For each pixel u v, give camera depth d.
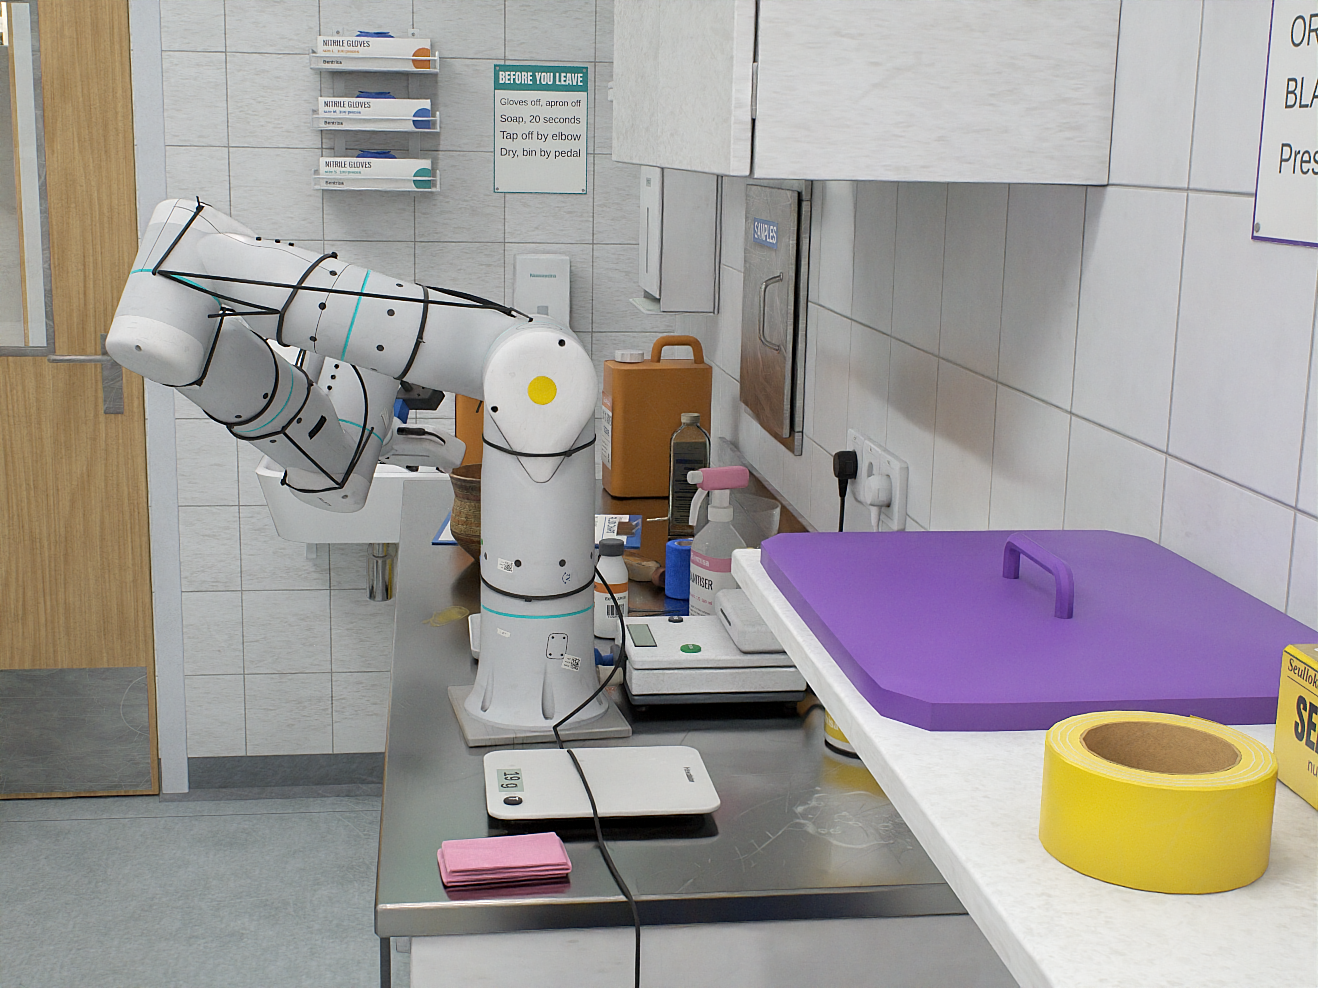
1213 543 1.230
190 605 3.894
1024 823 0.792
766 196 2.708
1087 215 1.461
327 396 2.059
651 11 1.841
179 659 3.912
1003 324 1.676
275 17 3.664
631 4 2.019
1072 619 1.068
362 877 3.576
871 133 1.379
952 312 1.839
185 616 3.897
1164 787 0.711
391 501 3.516
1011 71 1.384
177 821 3.847
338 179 3.620
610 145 3.810
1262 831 0.730
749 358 2.860
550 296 3.747
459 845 1.495
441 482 3.161
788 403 2.588
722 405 3.280
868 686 0.959
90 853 3.667
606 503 3.007
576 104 3.780
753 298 2.822
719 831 1.583
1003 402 1.678
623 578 2.178
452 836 1.559
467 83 3.743
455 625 2.235
